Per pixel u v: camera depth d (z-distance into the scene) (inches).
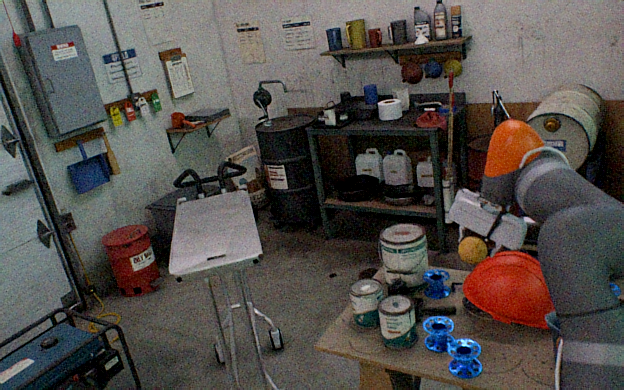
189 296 141.61
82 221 144.51
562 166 45.13
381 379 64.16
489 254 55.34
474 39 138.51
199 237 85.99
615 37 121.97
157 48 161.04
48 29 128.98
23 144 127.36
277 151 158.11
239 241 82.15
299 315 125.23
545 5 126.90
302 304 129.37
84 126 138.67
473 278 64.73
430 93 148.50
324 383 102.58
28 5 128.50
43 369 88.13
